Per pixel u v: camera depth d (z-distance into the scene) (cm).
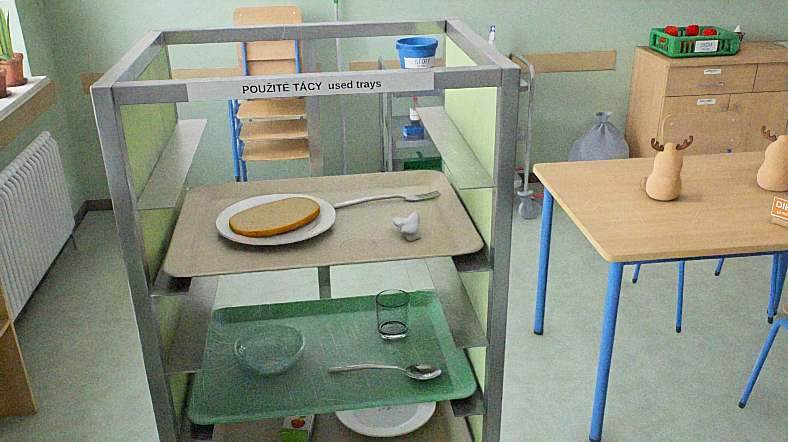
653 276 357.3
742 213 241.0
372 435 124.8
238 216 114.1
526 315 326.7
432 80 90.0
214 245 110.3
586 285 350.3
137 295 97.0
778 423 258.7
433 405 131.6
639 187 263.1
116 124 87.2
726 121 321.4
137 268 95.4
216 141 434.7
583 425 259.6
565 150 466.7
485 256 106.3
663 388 277.8
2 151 326.7
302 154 391.9
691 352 298.9
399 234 112.8
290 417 126.3
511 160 95.9
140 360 299.9
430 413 129.6
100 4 394.7
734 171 276.2
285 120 410.1
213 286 125.3
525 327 317.8
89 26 398.6
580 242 392.6
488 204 102.9
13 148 339.0
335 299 141.8
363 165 453.2
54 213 350.6
